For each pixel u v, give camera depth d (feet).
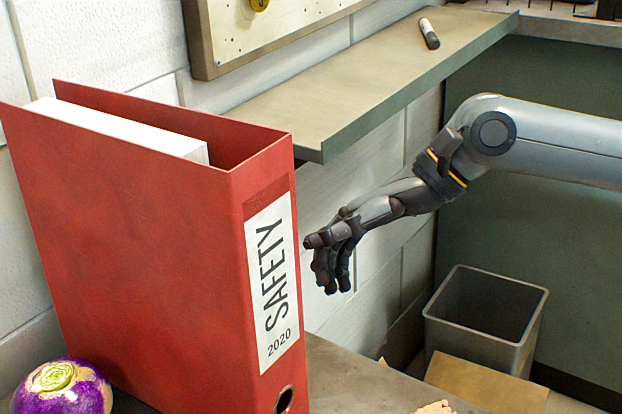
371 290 4.981
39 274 2.548
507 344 4.678
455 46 3.743
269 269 1.856
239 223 1.693
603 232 4.744
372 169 4.493
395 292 5.352
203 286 1.876
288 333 2.031
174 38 2.787
